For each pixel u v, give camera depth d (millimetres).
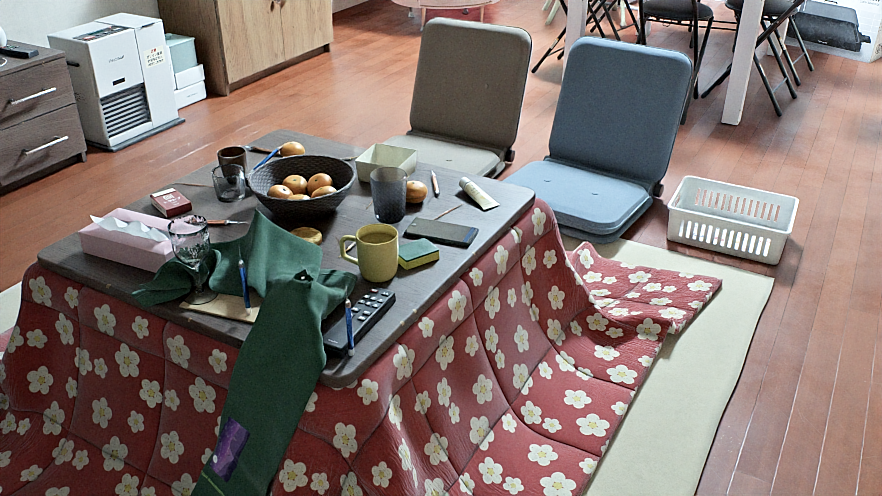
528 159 2930
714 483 1559
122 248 1530
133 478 1487
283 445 1294
